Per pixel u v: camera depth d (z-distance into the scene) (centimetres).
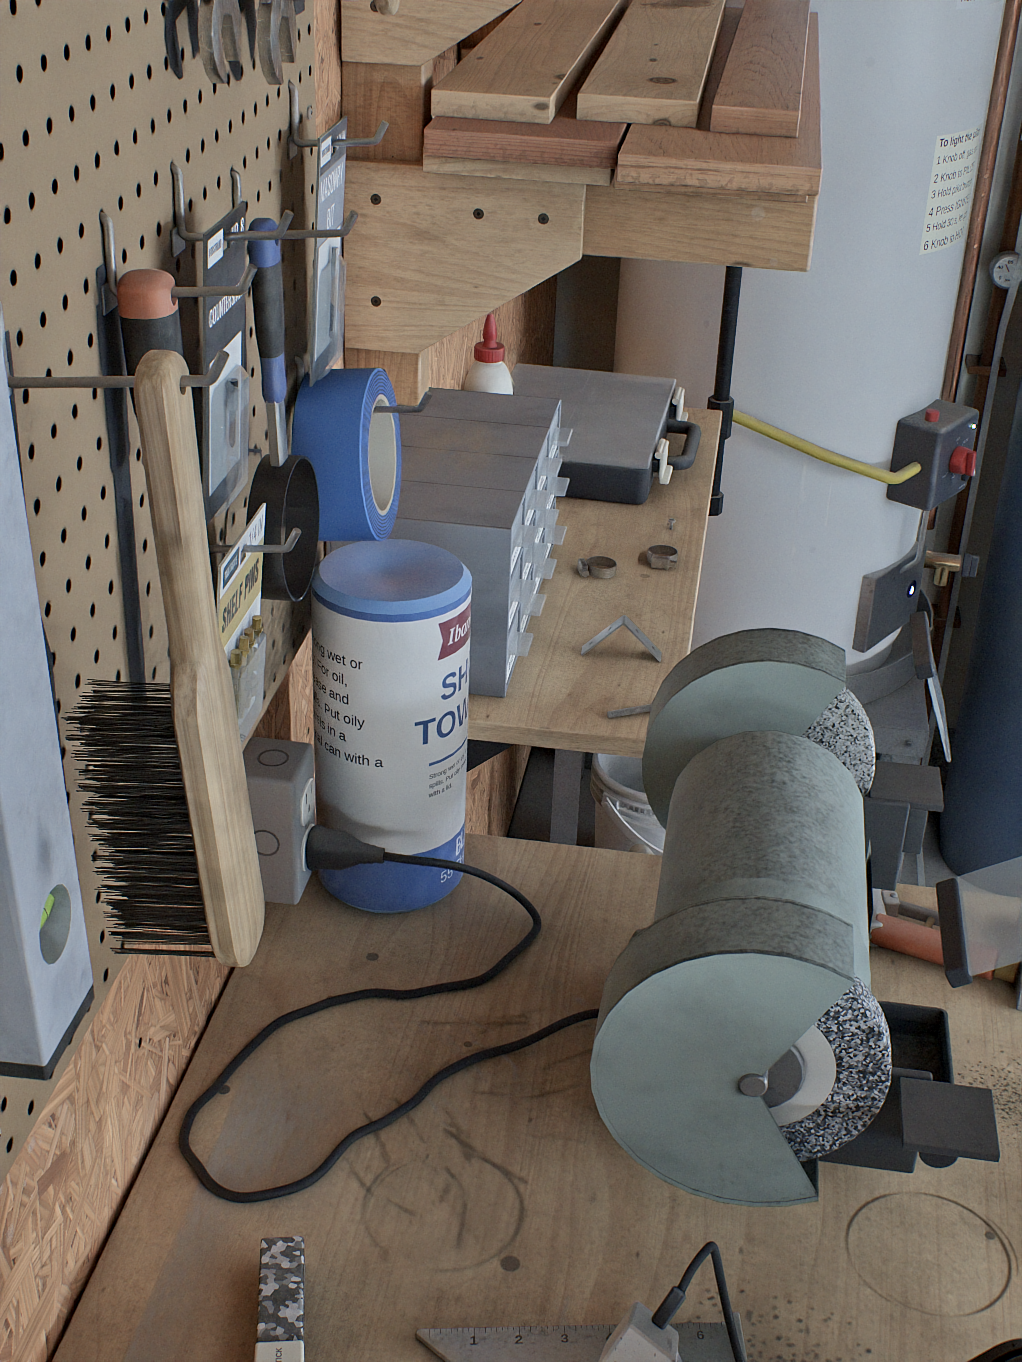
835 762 116.3
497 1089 116.8
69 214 76.9
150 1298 100.6
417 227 135.1
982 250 275.5
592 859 140.5
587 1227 106.5
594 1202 108.3
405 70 130.8
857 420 234.6
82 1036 89.9
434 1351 97.9
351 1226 105.9
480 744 154.8
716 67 151.6
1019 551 266.4
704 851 106.4
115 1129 105.0
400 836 129.3
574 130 127.0
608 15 162.6
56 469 78.5
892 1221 107.9
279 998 124.1
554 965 128.5
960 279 252.5
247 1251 103.9
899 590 255.2
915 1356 99.1
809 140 127.1
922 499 239.9
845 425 234.4
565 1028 122.5
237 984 125.3
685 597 164.7
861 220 220.7
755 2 173.2
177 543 72.3
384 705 123.7
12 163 70.6
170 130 88.7
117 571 87.8
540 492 157.5
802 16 166.4
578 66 142.6
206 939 81.8
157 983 110.3
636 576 168.3
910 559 254.6
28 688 66.9
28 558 66.0
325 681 125.2
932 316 234.3
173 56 87.8
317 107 126.3
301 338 118.7
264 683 118.7
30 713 67.2
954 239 231.6
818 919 95.3
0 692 64.4
